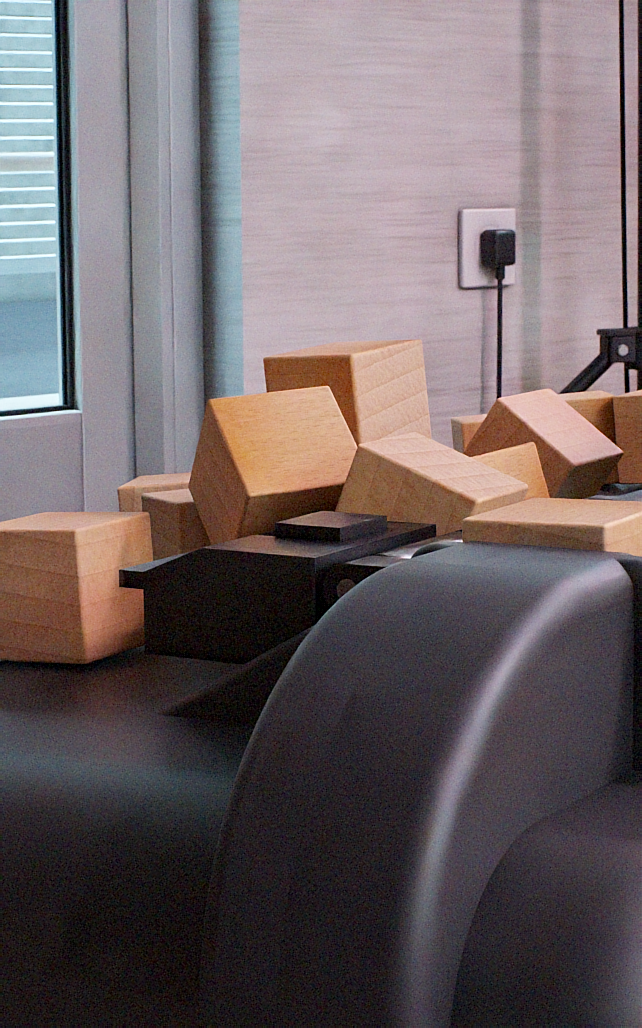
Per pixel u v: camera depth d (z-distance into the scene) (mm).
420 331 2595
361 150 2511
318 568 395
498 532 378
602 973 308
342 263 2508
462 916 316
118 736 389
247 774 326
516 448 481
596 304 2787
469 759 316
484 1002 313
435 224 2596
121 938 342
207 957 321
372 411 516
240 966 318
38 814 359
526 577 345
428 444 450
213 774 360
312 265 2479
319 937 313
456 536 420
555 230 2727
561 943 312
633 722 360
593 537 370
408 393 525
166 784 358
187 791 354
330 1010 311
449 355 2629
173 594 409
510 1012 311
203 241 2454
